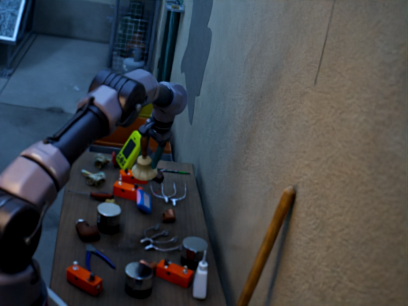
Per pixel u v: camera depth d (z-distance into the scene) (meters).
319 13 1.037
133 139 1.869
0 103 3.795
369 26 0.828
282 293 1.013
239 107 1.532
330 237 0.846
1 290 0.765
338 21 0.944
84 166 1.799
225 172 1.598
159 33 4.883
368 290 0.705
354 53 0.865
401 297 0.627
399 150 0.693
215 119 1.838
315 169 0.946
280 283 1.031
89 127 1.049
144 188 1.780
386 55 0.765
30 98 4.053
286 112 1.136
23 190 0.838
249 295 1.043
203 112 2.081
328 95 0.939
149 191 1.771
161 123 1.585
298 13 1.154
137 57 4.905
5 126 3.482
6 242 0.753
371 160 0.759
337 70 0.918
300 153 1.026
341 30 0.927
